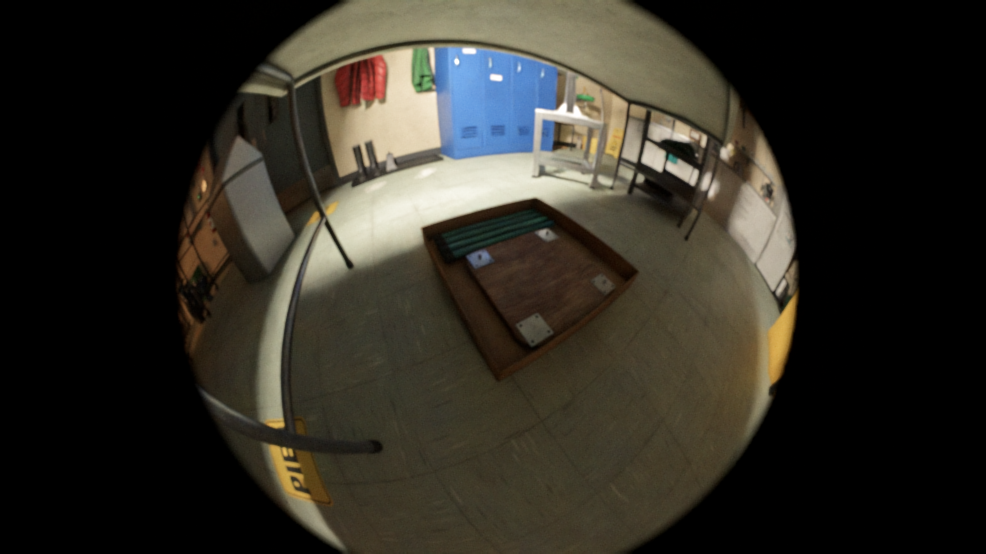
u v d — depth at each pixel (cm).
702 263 58.4
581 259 54.5
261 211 46.0
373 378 33.7
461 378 35.2
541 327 39.4
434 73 110.7
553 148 222.3
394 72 93.1
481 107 127.2
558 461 22.1
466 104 120.1
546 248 58.0
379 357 37.4
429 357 38.2
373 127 127.1
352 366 35.0
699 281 49.9
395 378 34.3
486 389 33.6
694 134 98.0
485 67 97.0
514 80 114.7
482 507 15.9
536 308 43.1
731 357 22.5
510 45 30.3
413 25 12.6
